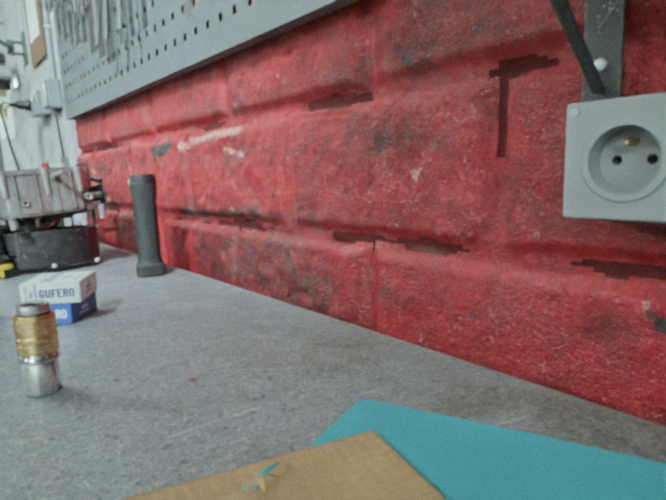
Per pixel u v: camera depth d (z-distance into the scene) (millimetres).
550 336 383
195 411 348
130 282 776
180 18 745
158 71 835
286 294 667
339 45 525
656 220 277
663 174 270
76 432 325
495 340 420
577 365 370
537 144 370
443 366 408
